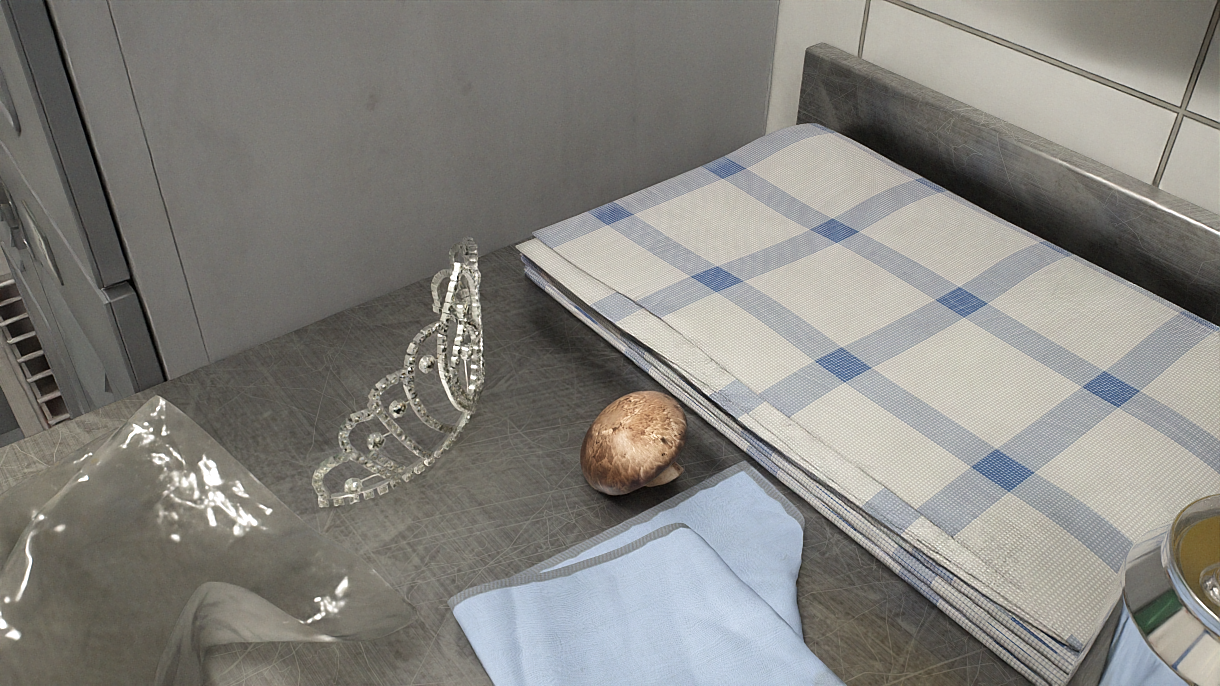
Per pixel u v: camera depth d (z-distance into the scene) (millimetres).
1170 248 517
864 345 477
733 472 449
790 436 430
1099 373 463
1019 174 572
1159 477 412
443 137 576
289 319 572
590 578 402
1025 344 479
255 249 537
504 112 593
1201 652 241
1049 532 386
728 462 455
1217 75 485
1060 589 367
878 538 406
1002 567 374
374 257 587
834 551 416
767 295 506
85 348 657
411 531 423
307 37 497
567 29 592
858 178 594
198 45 467
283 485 442
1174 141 514
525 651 367
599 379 498
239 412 478
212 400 484
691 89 678
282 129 513
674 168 706
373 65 527
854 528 417
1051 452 422
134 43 449
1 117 570
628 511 432
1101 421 438
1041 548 381
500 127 597
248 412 478
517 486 443
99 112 454
